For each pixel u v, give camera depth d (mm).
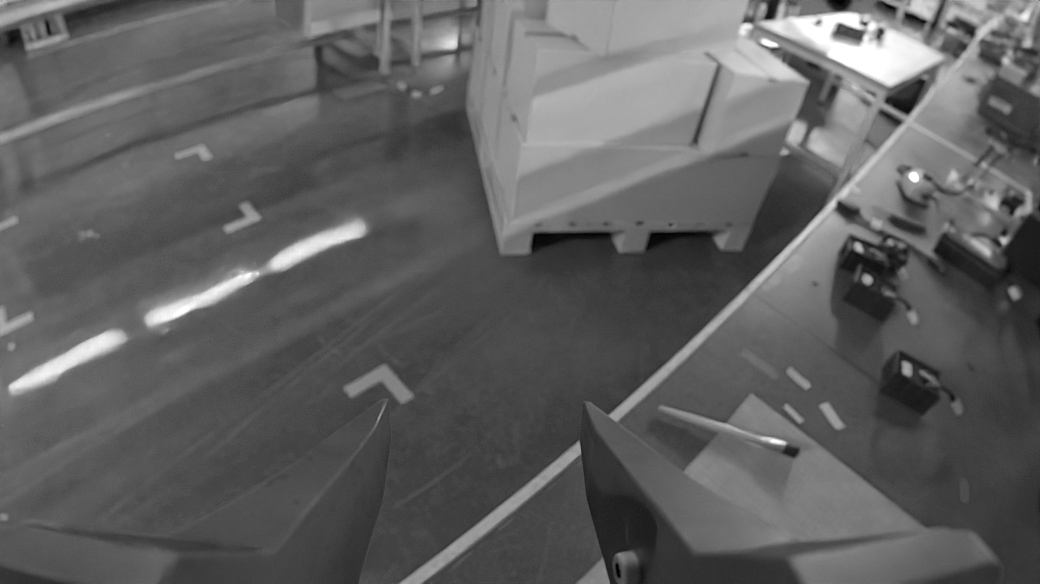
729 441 540
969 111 1659
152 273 1717
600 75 1588
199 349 1514
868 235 883
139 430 1287
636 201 1908
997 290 813
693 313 1856
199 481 1217
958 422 582
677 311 1855
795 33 2354
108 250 1773
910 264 833
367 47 2976
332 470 88
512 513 470
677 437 545
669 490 83
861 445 550
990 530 466
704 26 1623
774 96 1675
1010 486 509
